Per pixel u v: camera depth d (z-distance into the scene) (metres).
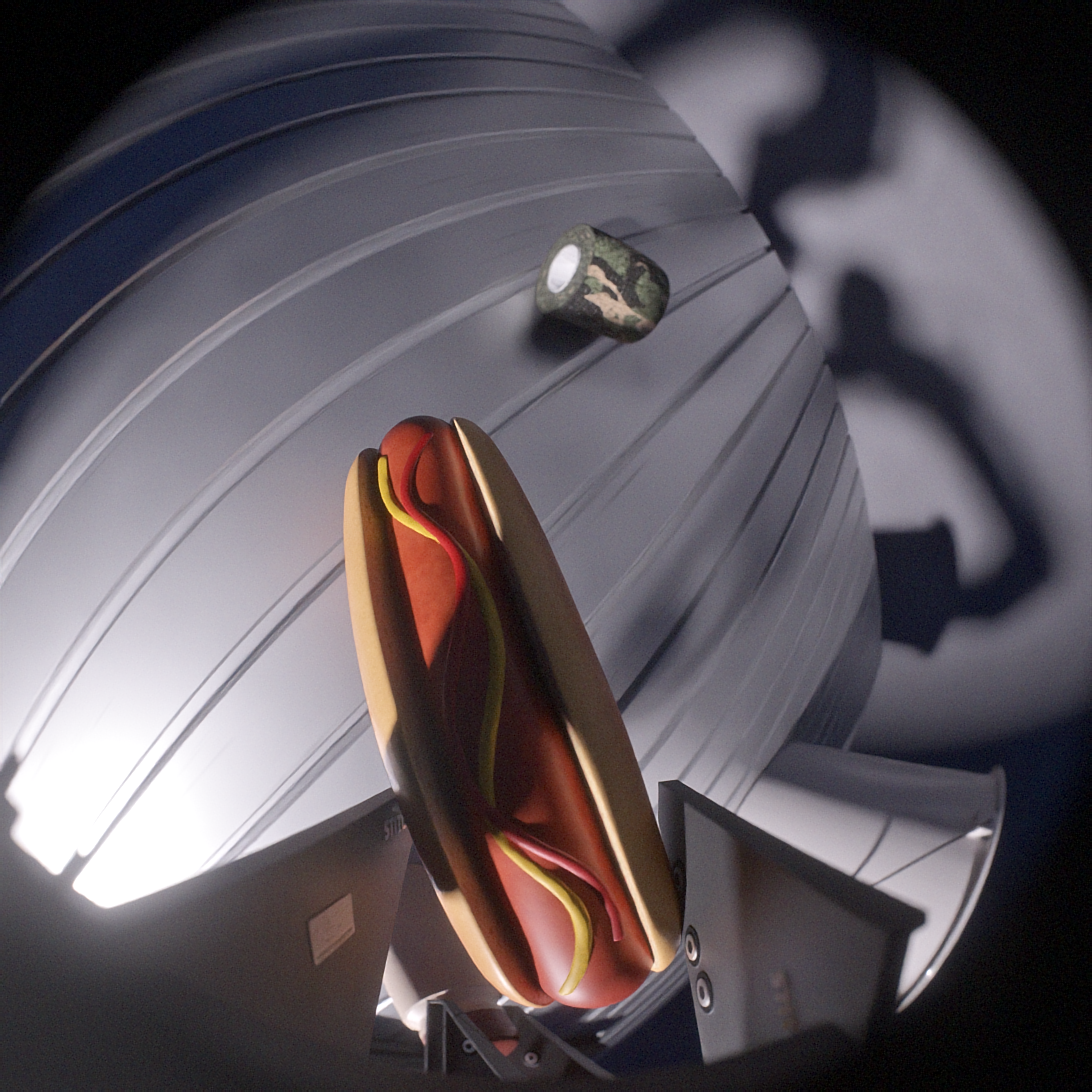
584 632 0.081
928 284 0.294
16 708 0.067
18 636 0.072
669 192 0.253
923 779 0.217
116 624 0.103
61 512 0.087
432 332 0.179
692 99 0.314
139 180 0.076
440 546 0.081
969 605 0.515
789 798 0.298
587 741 0.064
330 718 0.151
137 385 0.102
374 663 0.072
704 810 0.054
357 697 0.158
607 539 0.220
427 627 0.075
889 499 0.578
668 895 0.052
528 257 0.189
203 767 0.120
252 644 0.145
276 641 0.141
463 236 0.170
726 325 0.281
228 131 0.094
